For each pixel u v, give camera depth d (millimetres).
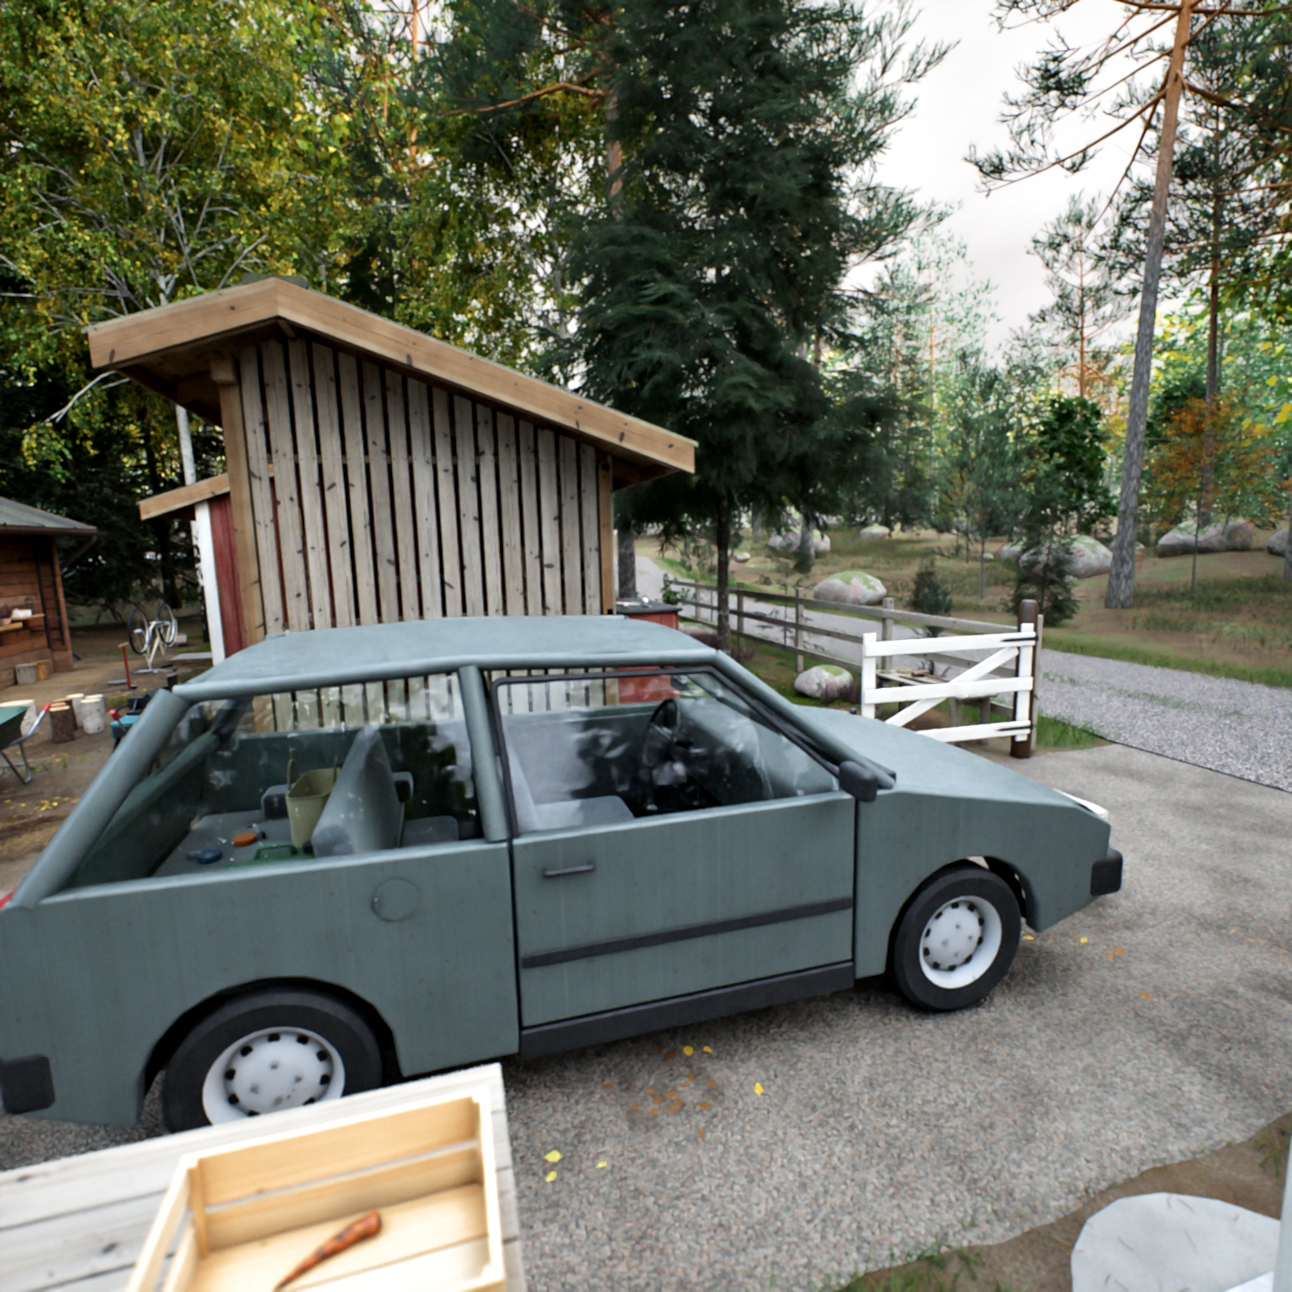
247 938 1867
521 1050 2134
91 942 1766
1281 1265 1451
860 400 7925
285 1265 974
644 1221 1841
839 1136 2088
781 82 7513
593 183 12110
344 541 4101
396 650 2222
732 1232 1806
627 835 2132
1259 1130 2046
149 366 3912
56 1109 1796
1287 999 2643
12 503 10748
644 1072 2359
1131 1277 1672
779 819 2271
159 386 4125
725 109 7341
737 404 7617
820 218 7728
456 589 4312
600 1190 1933
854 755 2370
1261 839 4003
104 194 11222
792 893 2323
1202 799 4616
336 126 17088
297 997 1947
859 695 7562
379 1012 1996
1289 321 16951
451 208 12873
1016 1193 1894
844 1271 1705
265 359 3866
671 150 7680
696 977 2266
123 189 11743
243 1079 1960
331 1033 1985
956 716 5840
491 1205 893
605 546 4527
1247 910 3264
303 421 3958
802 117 7114
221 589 7852
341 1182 1037
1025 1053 2402
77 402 11936
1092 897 2699
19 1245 1021
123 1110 1841
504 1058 2440
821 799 2313
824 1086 2280
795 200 7294
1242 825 4197
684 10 8885
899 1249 1754
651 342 7155
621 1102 2235
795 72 8126
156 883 1803
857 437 8264
